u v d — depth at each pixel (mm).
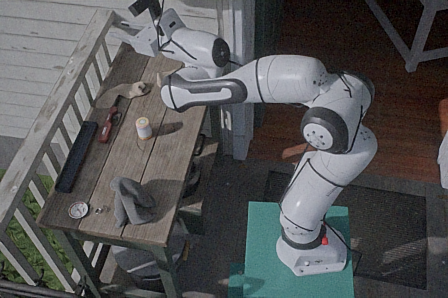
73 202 1708
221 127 2529
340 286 1577
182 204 2345
